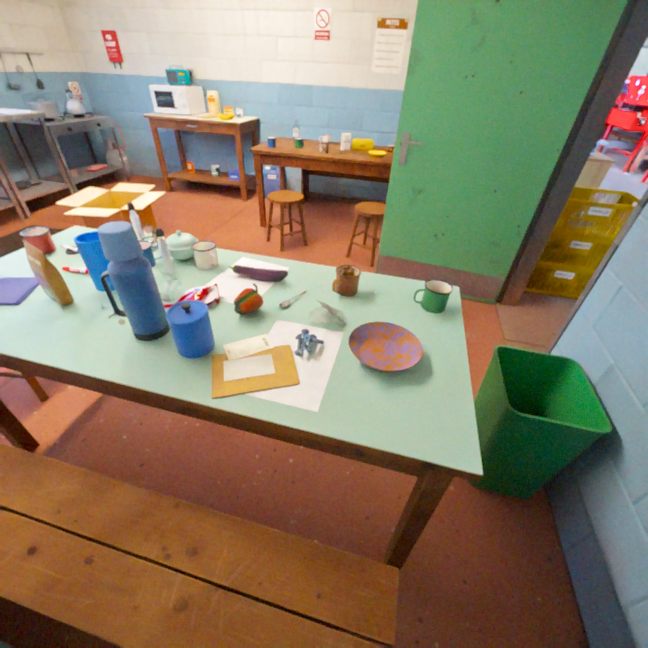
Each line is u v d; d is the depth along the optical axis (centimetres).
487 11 163.0
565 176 193.4
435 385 82.4
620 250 121.0
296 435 72.9
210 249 119.7
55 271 96.7
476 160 199.8
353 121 375.6
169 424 156.7
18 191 329.6
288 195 294.2
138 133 449.0
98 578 73.5
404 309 108.1
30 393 167.9
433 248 239.8
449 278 248.3
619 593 93.8
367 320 102.6
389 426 72.4
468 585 111.8
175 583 73.3
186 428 155.3
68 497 86.7
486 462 126.0
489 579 113.3
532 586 112.2
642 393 99.2
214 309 104.2
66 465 93.4
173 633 66.9
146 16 366.8
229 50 365.8
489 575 114.2
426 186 217.9
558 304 252.4
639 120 576.5
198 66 382.8
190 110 379.3
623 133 699.1
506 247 221.8
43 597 70.6
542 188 196.1
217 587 75.3
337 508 129.7
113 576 73.9
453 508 131.3
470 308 243.6
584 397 116.5
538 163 190.0
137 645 65.3
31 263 98.4
